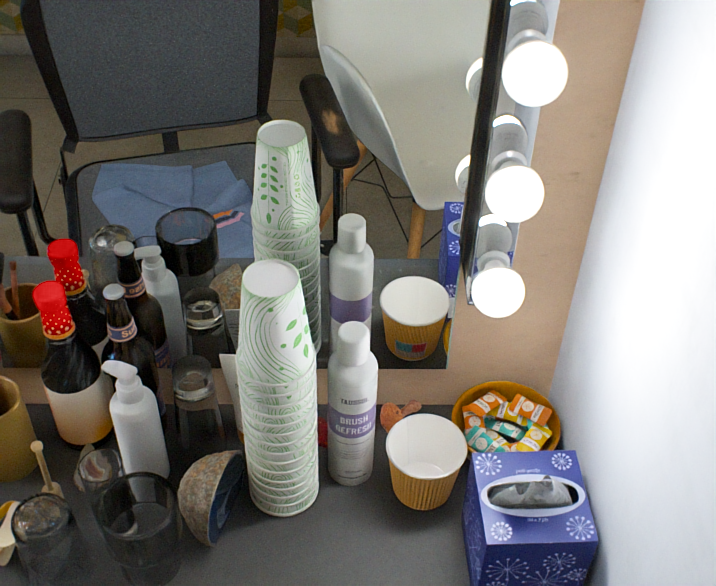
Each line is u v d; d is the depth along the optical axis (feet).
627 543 2.904
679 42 2.483
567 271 3.494
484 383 3.821
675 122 2.510
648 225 2.722
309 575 3.433
